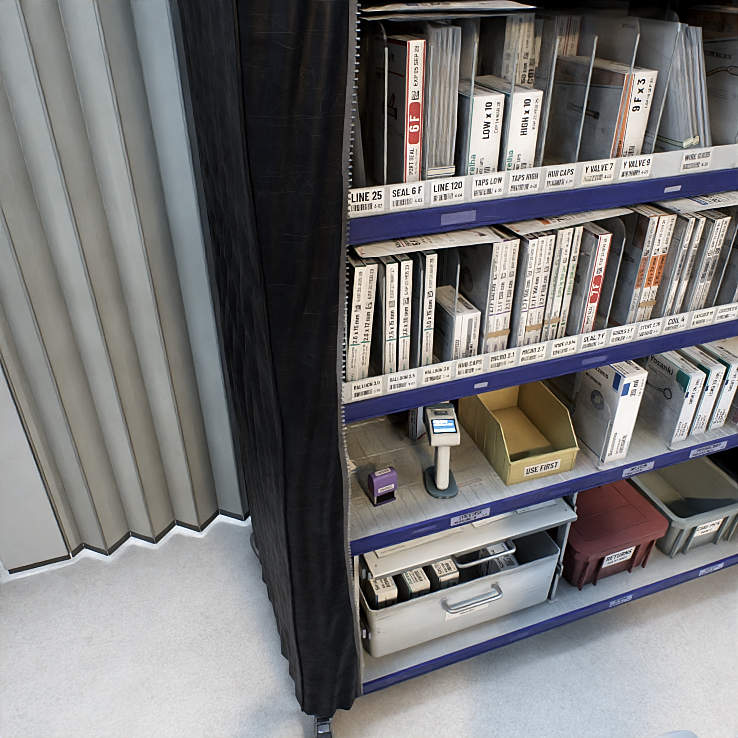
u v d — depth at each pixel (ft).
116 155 5.146
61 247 5.417
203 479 7.116
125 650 6.206
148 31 4.866
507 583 5.390
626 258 4.234
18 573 6.974
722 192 4.199
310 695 4.865
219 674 5.998
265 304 3.161
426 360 3.947
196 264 5.825
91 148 5.197
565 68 3.838
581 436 5.194
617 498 6.177
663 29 3.426
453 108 3.198
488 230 3.701
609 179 3.586
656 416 5.278
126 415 6.301
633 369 4.666
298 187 2.848
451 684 5.907
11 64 4.677
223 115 3.056
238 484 7.169
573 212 3.585
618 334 4.229
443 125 3.219
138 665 6.076
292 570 4.173
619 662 6.080
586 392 5.020
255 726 5.597
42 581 6.885
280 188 2.832
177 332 6.151
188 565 7.054
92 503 6.640
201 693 5.846
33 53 4.588
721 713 5.673
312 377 3.326
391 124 3.263
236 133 2.865
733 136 4.010
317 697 4.894
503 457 4.733
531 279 3.838
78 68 4.873
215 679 5.957
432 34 2.990
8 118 4.882
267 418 3.787
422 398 3.901
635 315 4.243
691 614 6.510
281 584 4.710
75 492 6.642
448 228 3.365
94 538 6.970
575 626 6.402
